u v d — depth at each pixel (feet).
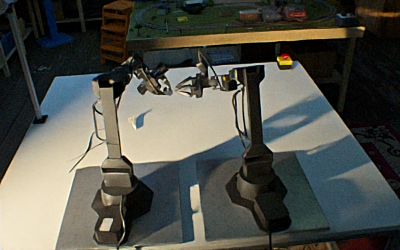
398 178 8.405
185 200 4.407
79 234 3.963
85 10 18.462
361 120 10.492
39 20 16.941
